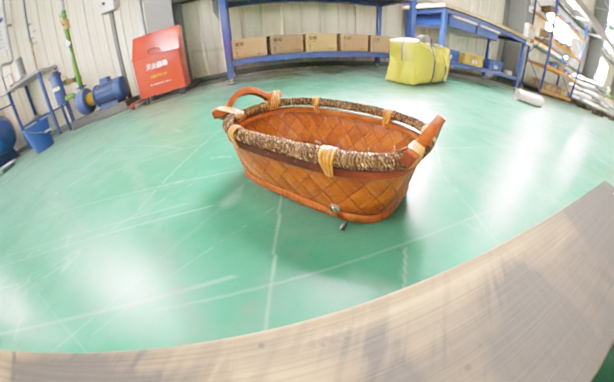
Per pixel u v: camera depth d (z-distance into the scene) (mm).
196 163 539
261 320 238
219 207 396
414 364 78
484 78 3151
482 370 71
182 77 1532
